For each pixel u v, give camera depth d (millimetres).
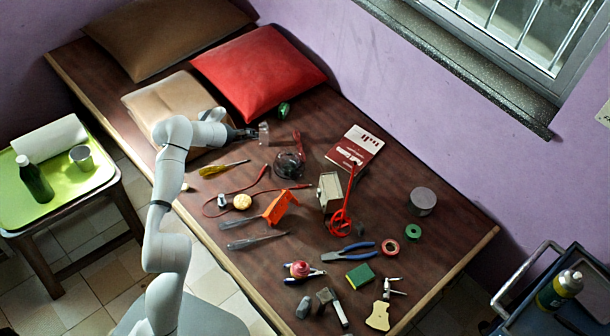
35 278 2166
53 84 2373
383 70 1946
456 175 1951
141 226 2181
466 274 2243
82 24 2279
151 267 1169
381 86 2006
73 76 2153
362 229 1797
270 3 2280
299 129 2094
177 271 1197
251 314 2158
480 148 1780
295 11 2170
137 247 2288
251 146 2022
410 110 1952
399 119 2030
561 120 1477
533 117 1548
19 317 2067
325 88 2242
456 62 1661
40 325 2057
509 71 1646
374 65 1970
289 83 2091
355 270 1728
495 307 1439
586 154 1475
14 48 2129
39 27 2147
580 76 1473
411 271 1770
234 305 2174
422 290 1733
